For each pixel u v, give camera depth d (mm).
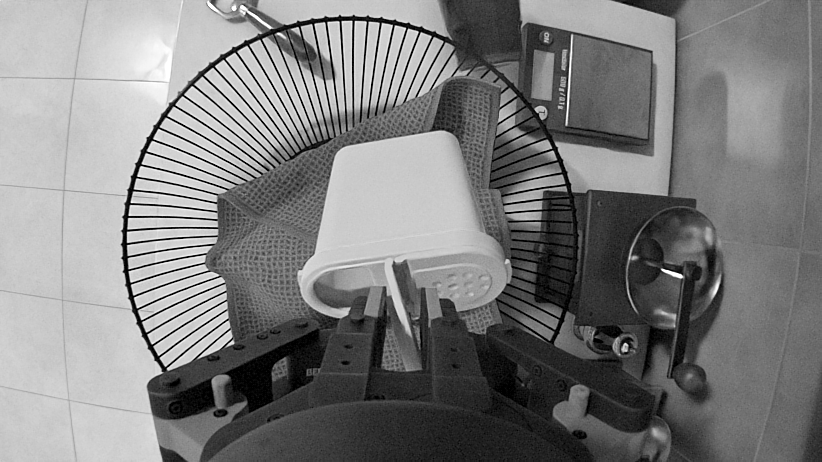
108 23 1084
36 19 1051
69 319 1122
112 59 1094
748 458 332
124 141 1115
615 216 380
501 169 469
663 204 386
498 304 478
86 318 1129
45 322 1112
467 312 452
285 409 94
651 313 358
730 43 403
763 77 361
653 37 483
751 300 364
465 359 109
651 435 393
